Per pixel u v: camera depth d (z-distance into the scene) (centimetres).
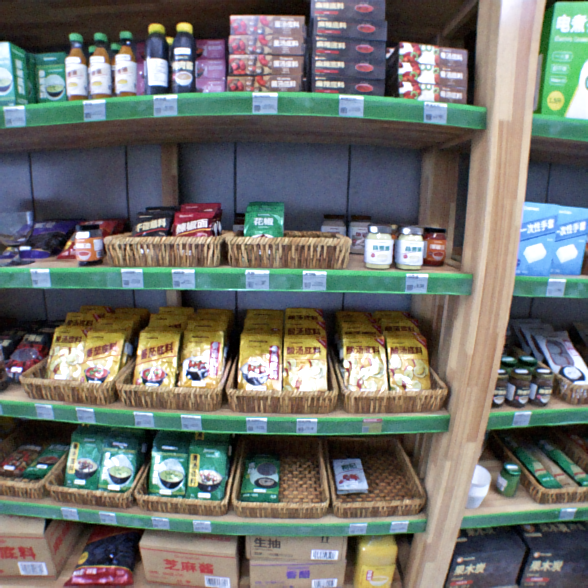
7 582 117.8
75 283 86.9
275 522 106.0
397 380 104.1
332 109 77.0
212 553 115.0
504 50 70.2
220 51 97.3
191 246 86.3
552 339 115.5
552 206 83.6
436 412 97.7
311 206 126.9
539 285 86.7
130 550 126.1
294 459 135.7
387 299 135.1
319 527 105.9
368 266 89.9
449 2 83.3
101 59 76.3
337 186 125.1
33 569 117.8
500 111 73.6
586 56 74.6
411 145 111.8
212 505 105.1
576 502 107.5
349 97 76.2
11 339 118.1
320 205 126.8
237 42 74.8
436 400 102.3
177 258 87.5
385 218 127.7
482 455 134.9
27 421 137.7
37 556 116.3
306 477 125.9
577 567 115.5
